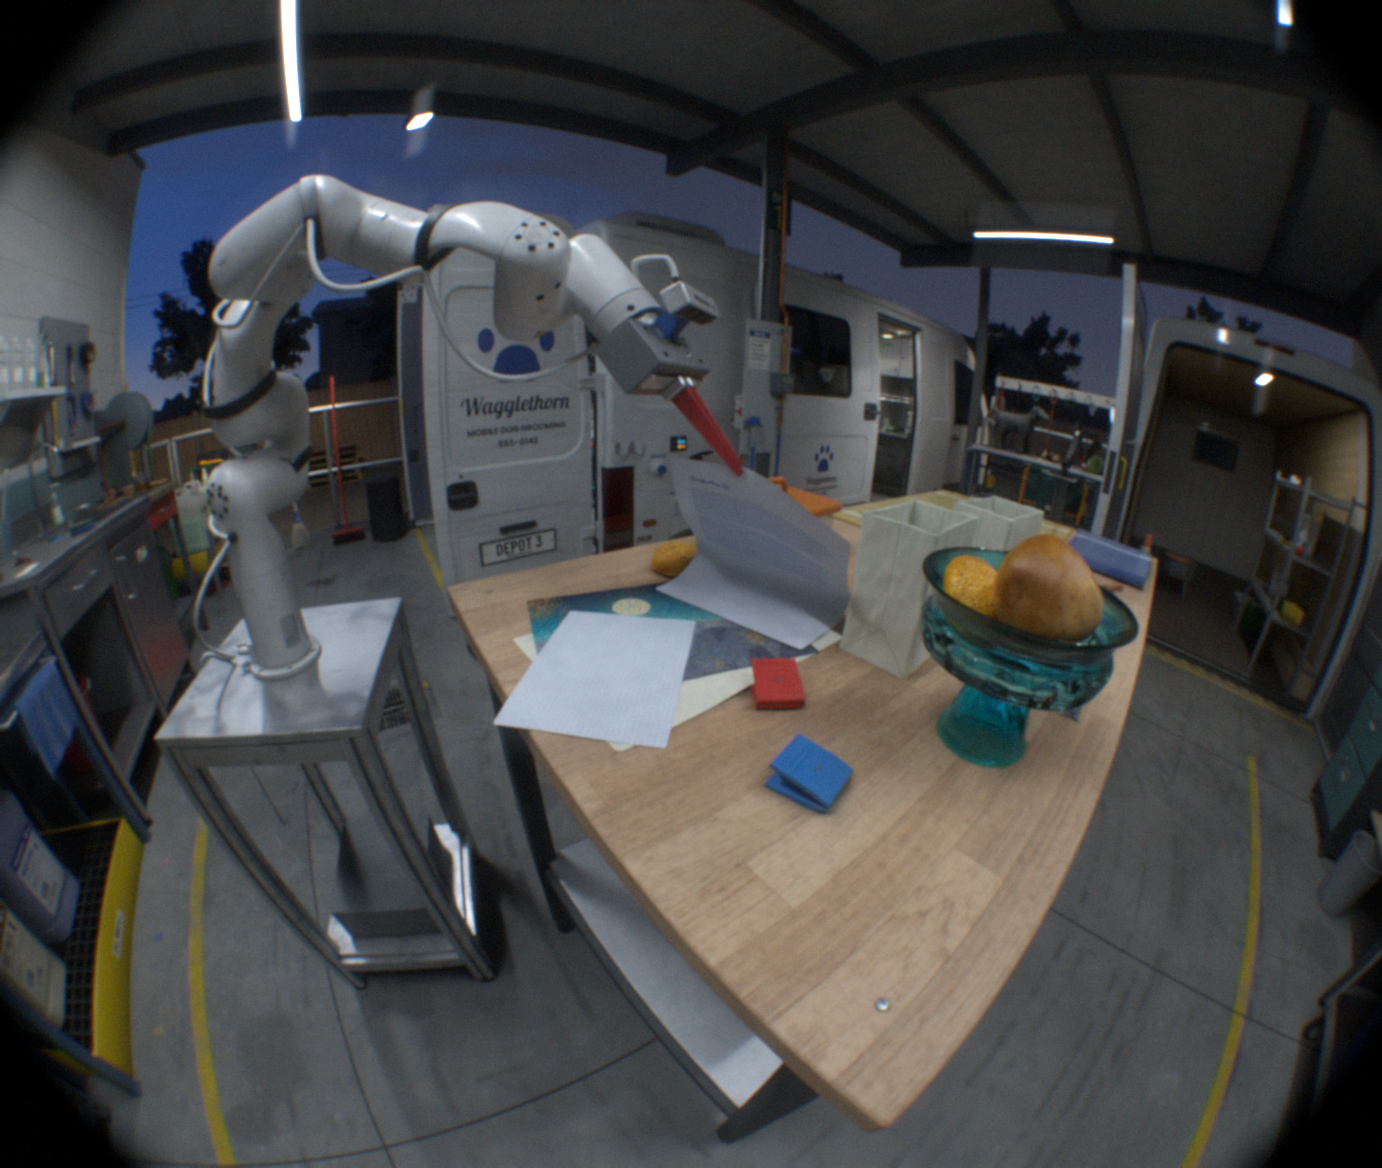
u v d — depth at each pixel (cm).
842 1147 44.8
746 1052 48.9
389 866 76.9
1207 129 78.7
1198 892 74.8
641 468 268.5
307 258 39.4
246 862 46.6
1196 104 68.8
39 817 42.3
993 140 189.4
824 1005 17.9
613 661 47.4
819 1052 15.4
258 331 40.0
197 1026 35.8
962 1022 15.6
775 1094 25.4
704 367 52.0
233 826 46.4
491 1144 41.8
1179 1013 45.3
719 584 64.7
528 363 212.9
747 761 35.6
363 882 71.5
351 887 69.5
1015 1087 47.8
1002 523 49.8
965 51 106.0
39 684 39.1
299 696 51.3
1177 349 202.1
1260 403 222.1
